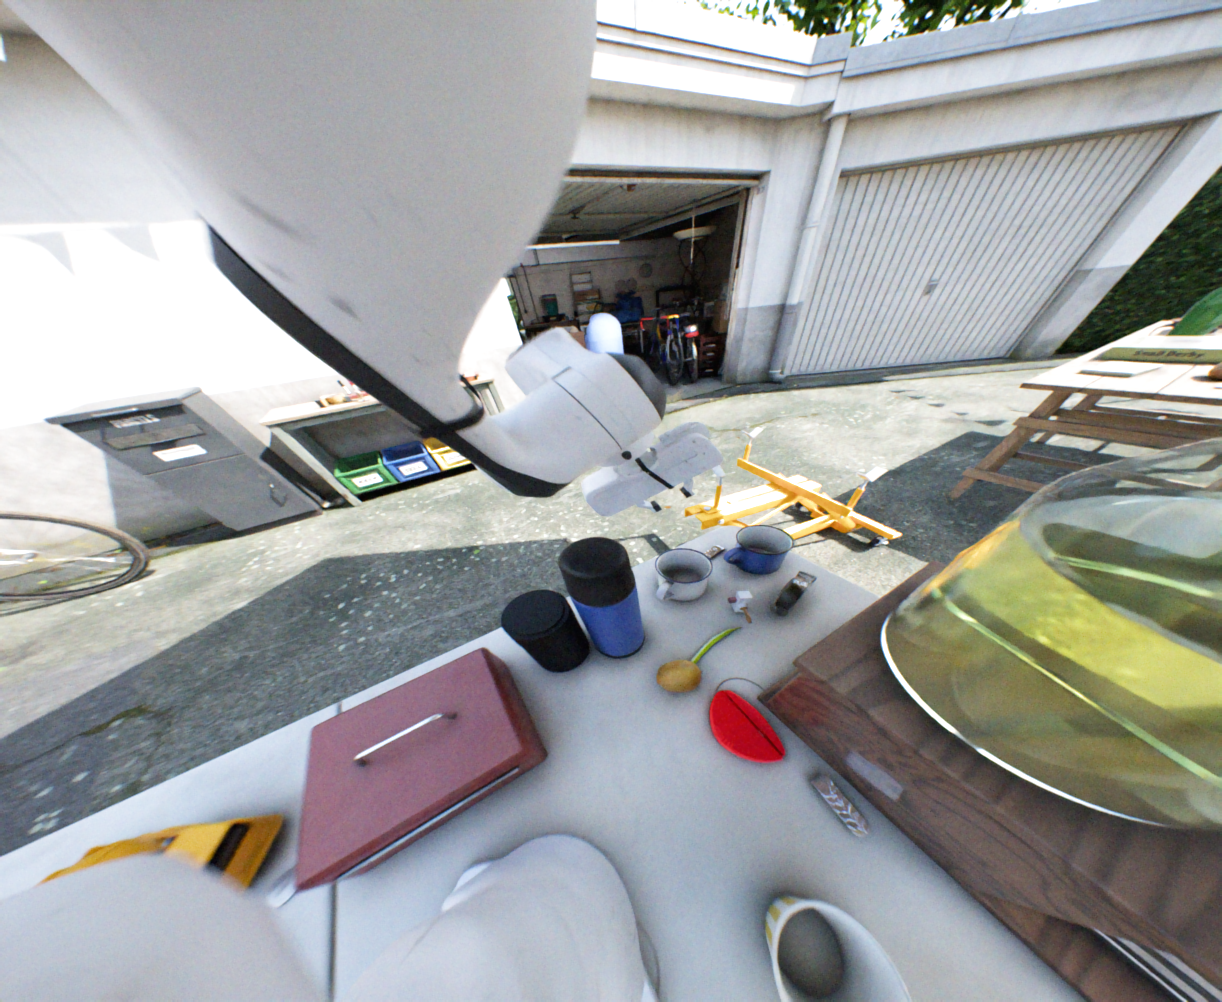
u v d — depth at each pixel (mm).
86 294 1497
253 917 103
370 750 308
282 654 1292
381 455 2470
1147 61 2086
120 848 278
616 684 431
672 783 339
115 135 1307
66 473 1814
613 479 422
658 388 257
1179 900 158
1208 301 1315
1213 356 1166
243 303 1736
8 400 1576
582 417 243
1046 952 230
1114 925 169
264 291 93
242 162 64
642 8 1614
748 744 352
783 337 3443
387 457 2437
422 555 1740
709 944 254
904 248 3046
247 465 1852
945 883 267
